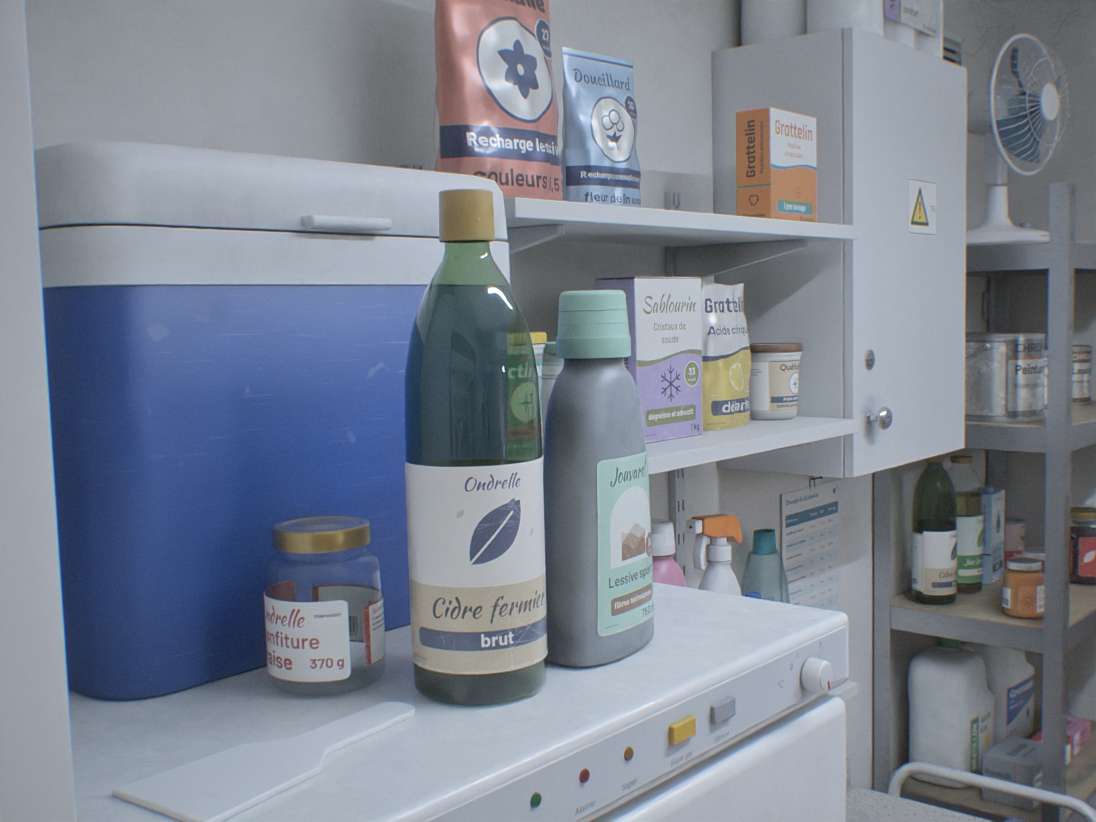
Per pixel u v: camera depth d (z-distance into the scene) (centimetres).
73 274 68.5
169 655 72.5
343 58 125.9
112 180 68.4
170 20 110.3
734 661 77.4
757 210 154.9
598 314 76.1
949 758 227.0
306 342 79.0
